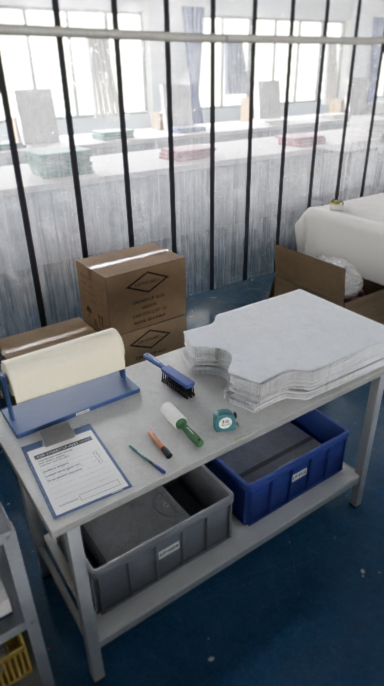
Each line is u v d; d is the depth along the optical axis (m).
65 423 1.663
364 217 4.033
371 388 2.123
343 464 2.393
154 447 1.593
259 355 1.857
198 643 1.867
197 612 1.974
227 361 1.907
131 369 2.008
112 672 1.782
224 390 1.809
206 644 1.864
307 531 2.309
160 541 1.761
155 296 3.229
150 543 1.734
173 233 4.056
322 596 2.025
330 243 4.191
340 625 1.919
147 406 1.787
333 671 1.774
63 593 1.846
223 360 1.918
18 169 3.195
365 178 5.142
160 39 3.307
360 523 2.345
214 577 2.108
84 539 1.953
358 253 3.985
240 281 5.016
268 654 1.829
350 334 1.991
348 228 3.996
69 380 1.699
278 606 1.990
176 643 1.869
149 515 1.975
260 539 2.033
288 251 3.892
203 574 1.890
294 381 1.786
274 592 2.044
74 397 1.811
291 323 2.084
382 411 3.099
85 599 1.543
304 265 3.808
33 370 1.629
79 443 1.610
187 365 2.024
